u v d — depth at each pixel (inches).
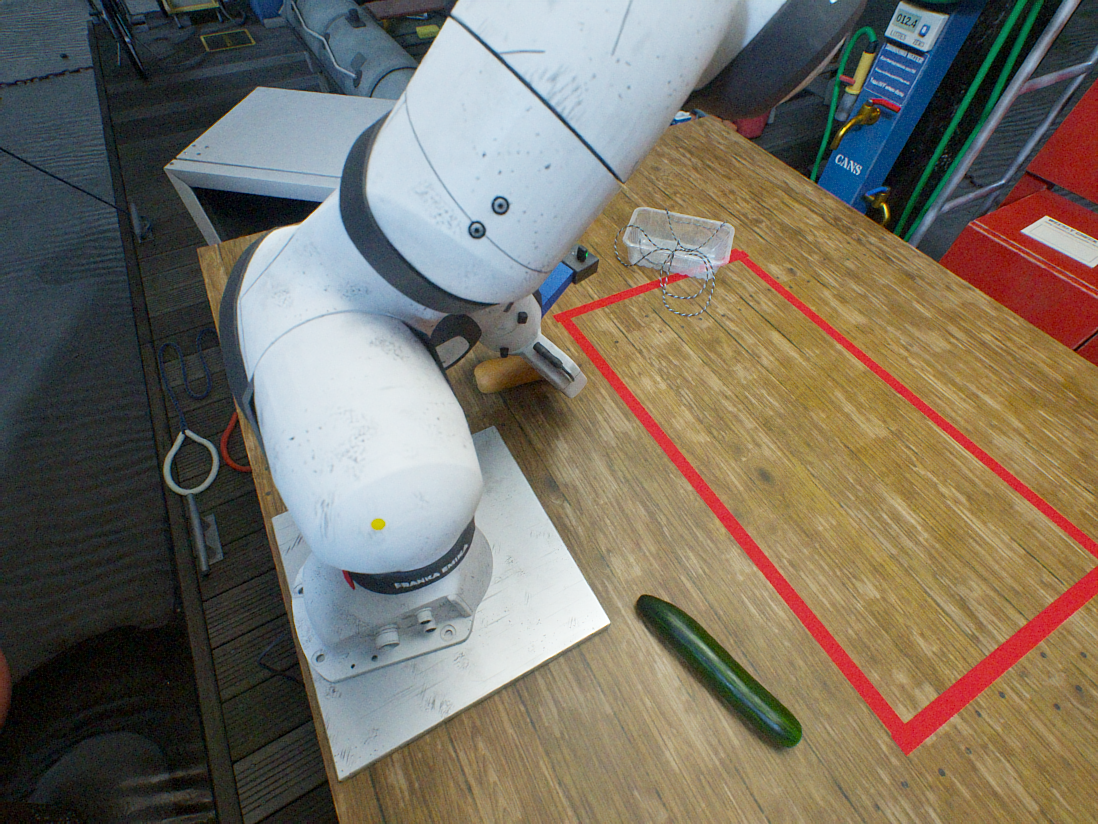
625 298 35.59
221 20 158.99
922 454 28.51
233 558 60.47
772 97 11.55
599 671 21.81
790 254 38.82
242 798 47.31
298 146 49.59
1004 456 28.52
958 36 50.21
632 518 25.96
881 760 20.13
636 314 34.69
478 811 18.99
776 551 25.07
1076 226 45.07
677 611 21.97
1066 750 20.43
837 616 23.31
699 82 12.09
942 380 31.71
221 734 50.21
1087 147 44.69
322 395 9.96
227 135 50.59
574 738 20.38
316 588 20.06
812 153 127.03
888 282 37.10
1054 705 21.36
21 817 68.32
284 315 11.22
